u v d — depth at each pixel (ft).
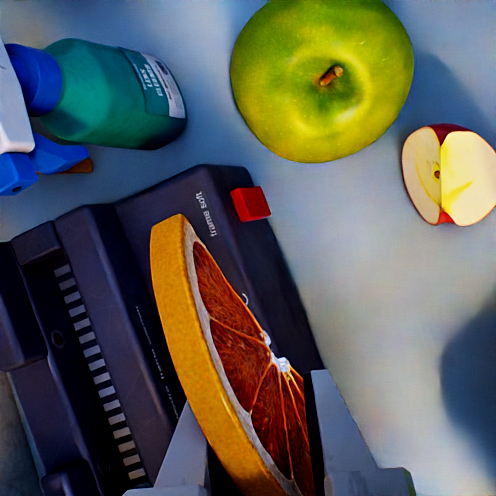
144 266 1.575
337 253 1.678
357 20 1.348
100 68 1.492
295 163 1.695
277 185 1.713
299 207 1.700
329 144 1.408
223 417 0.609
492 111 1.550
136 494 0.553
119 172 1.844
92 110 1.479
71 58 1.461
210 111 1.754
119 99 1.520
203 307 0.641
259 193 1.625
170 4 1.769
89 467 1.530
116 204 1.594
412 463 1.655
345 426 0.625
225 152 1.749
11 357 1.480
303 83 1.383
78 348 1.629
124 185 1.842
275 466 0.637
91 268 1.501
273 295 1.579
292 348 1.568
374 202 1.643
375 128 1.416
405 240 1.627
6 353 1.483
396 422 1.661
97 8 1.832
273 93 1.375
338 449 0.598
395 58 1.371
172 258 0.646
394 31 1.382
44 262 1.617
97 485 1.535
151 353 1.506
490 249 1.570
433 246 1.608
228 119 1.741
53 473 1.477
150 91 1.625
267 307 1.534
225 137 1.746
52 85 1.386
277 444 0.663
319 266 1.694
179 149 1.787
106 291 1.494
